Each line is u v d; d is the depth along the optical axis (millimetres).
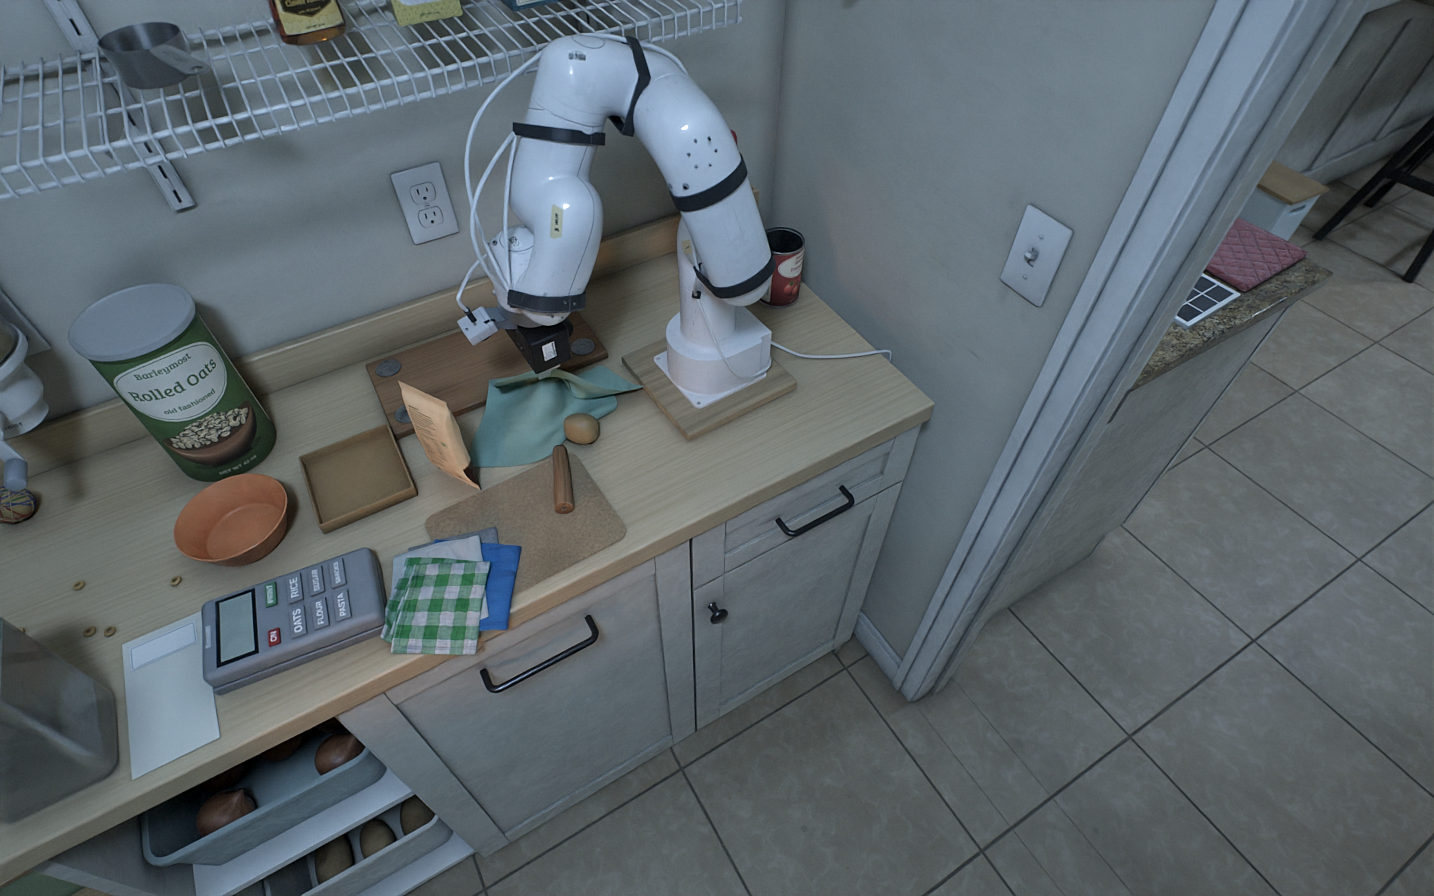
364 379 1150
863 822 1569
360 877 1321
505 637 940
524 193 781
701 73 1166
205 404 935
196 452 971
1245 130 693
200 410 935
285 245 1013
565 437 1060
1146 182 756
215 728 799
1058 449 1037
